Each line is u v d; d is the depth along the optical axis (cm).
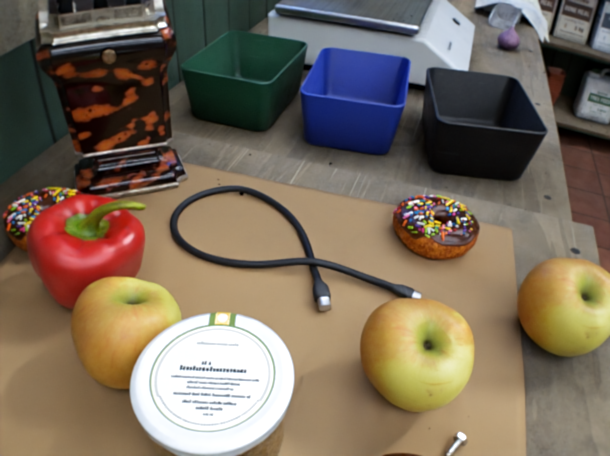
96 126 42.5
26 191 47.7
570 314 31.6
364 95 74.4
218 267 41.0
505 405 32.6
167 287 38.9
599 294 32.5
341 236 44.9
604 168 231.1
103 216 33.9
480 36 103.7
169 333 27.5
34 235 32.7
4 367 32.6
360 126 60.8
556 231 47.2
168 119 45.4
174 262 41.2
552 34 226.1
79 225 34.2
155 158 48.2
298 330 36.4
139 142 45.0
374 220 46.9
